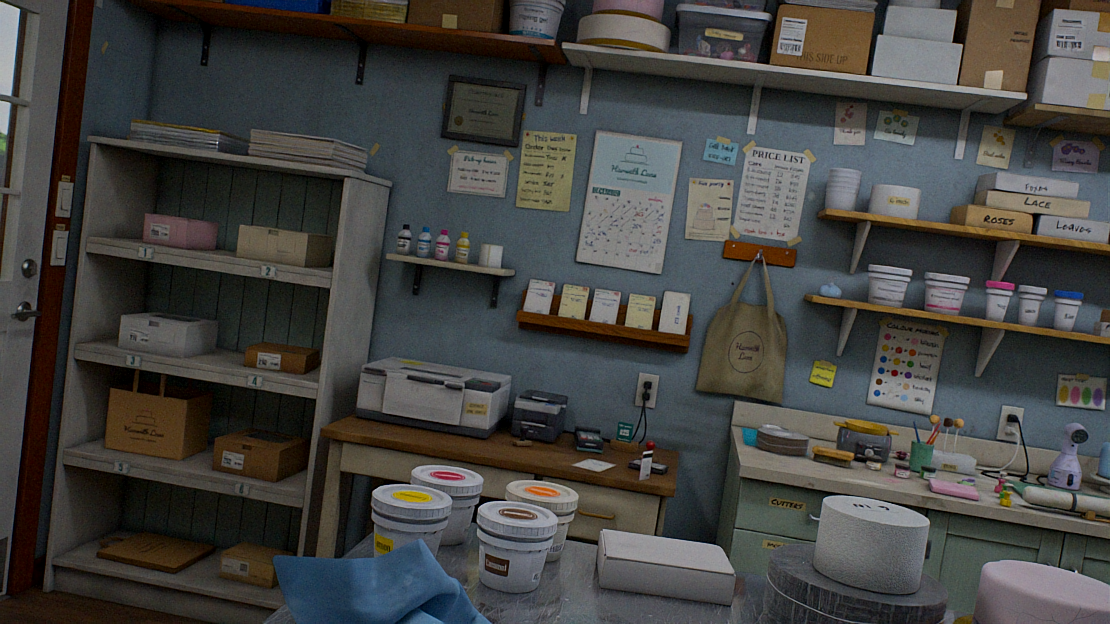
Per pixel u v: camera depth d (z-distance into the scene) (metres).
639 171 3.329
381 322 3.494
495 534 1.363
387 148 3.463
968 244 3.189
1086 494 2.870
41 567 3.339
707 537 3.356
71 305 3.312
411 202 3.459
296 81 3.502
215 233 3.383
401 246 3.287
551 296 3.371
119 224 3.365
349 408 3.368
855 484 2.594
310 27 3.321
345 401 3.316
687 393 3.345
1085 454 3.165
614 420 3.386
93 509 3.463
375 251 3.394
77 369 3.251
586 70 3.343
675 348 3.322
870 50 3.016
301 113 3.504
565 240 3.384
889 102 3.206
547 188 3.382
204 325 3.345
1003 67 2.887
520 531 1.349
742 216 3.291
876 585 1.357
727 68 3.036
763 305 3.267
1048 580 1.412
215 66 3.544
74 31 3.093
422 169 3.448
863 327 3.250
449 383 3.064
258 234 3.159
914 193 3.040
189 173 3.545
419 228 3.459
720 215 3.299
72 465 3.240
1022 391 3.185
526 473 2.844
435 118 3.433
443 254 3.271
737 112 3.279
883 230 3.227
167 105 3.578
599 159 3.348
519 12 3.147
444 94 3.424
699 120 3.299
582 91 3.348
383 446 2.892
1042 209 2.973
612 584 1.442
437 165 3.439
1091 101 2.837
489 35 3.089
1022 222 2.982
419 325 3.474
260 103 3.525
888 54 2.934
